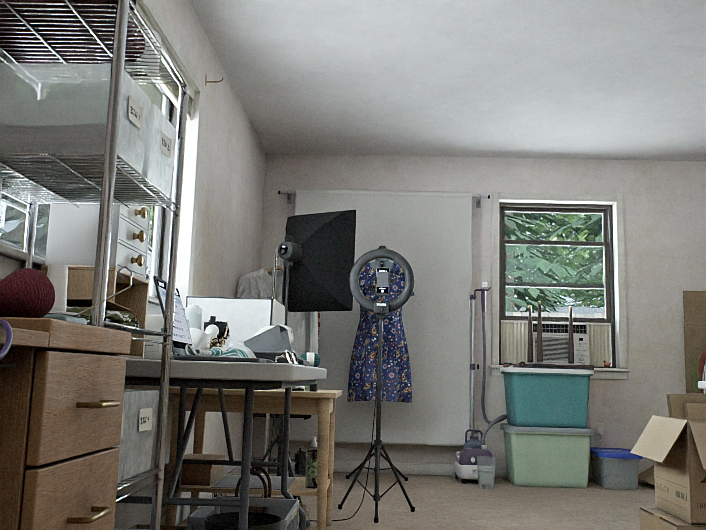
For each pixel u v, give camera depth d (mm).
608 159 5817
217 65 4128
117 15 1477
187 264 3603
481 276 5713
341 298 4367
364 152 5819
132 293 2223
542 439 5073
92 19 1603
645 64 4066
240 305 3304
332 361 5520
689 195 5761
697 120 4904
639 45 3840
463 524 3687
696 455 2234
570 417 5115
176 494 3181
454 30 3733
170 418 3360
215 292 4215
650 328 5619
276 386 1979
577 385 5125
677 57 3968
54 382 1009
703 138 5258
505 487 4993
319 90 4574
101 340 1173
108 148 1437
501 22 3636
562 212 5900
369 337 5060
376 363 5050
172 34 3195
